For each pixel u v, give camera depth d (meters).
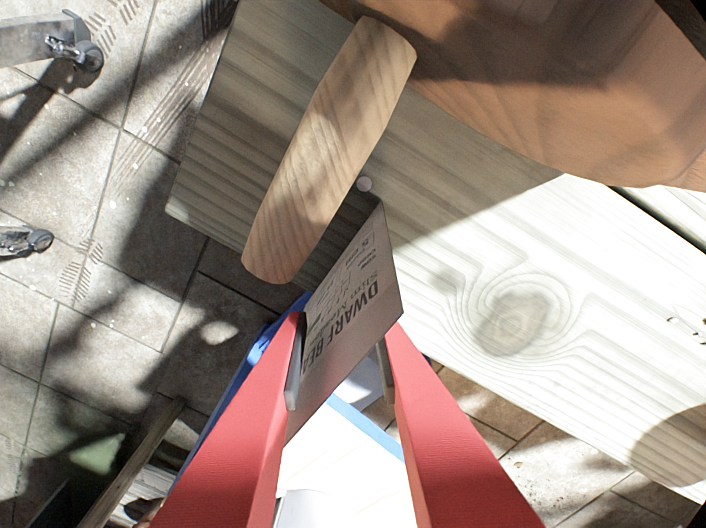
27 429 1.421
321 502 0.503
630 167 0.052
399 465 0.489
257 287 1.054
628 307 0.171
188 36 0.807
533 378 0.193
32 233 0.981
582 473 1.231
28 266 1.103
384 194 0.161
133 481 1.016
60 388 1.306
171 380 1.239
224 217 0.172
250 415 0.059
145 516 1.054
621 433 0.202
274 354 0.077
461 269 0.171
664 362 0.181
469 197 0.157
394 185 0.159
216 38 0.801
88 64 0.794
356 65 0.059
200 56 0.819
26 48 0.694
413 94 0.143
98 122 0.905
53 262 1.089
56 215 1.023
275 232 0.071
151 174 0.947
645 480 1.222
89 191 0.984
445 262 0.171
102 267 1.079
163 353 1.193
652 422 0.197
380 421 1.222
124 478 0.964
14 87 0.889
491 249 0.166
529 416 1.154
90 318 1.166
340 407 0.488
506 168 0.151
